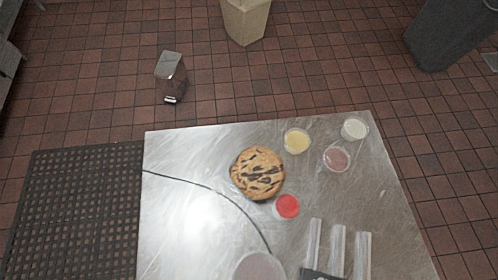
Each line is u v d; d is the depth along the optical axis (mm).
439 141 1757
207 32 2168
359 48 2142
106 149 1646
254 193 590
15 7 1873
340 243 590
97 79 1905
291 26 2239
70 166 1586
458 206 1553
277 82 1946
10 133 1675
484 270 1396
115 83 1889
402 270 584
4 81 1642
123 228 1426
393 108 1873
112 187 1529
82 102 1804
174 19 2233
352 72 2022
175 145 708
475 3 1557
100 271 1327
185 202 637
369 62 2073
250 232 610
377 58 2096
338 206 646
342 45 2151
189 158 691
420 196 1574
